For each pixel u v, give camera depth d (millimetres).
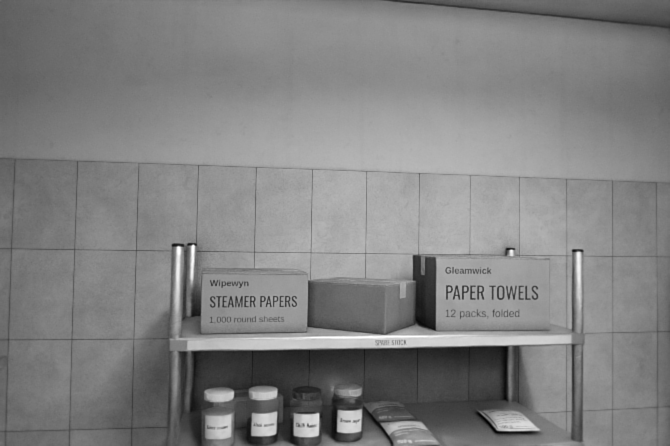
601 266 2165
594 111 2193
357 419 1600
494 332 1626
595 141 2188
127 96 1903
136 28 1917
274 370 1943
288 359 1952
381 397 2001
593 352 2145
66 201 1852
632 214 2196
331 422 1774
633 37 2235
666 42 2260
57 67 1869
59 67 1870
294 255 1970
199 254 1917
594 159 2184
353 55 2040
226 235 1934
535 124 2148
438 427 1738
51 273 1836
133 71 1910
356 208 2013
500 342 1589
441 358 2044
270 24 1994
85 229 1859
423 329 1666
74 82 1877
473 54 2118
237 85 1967
